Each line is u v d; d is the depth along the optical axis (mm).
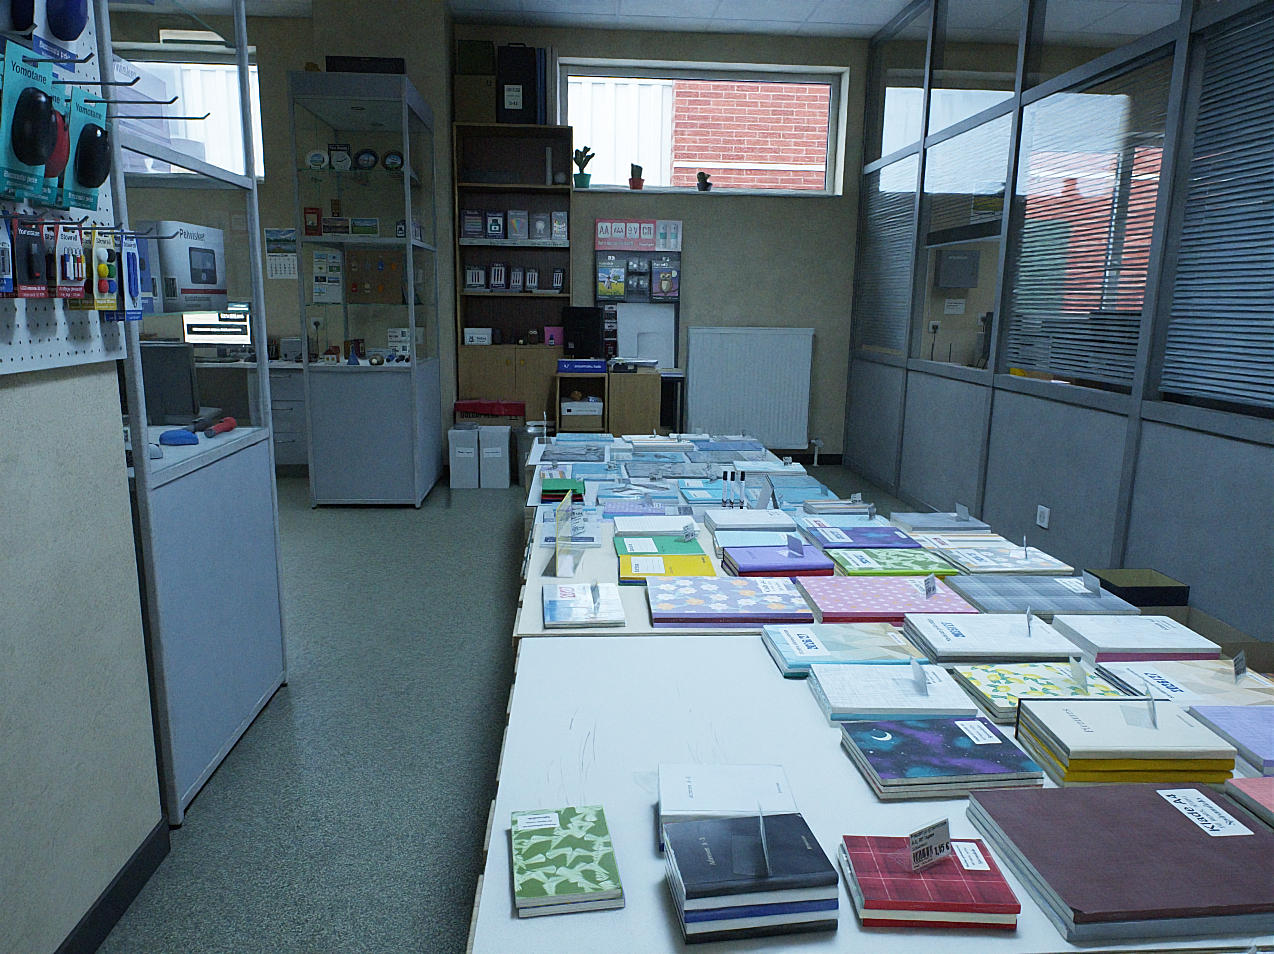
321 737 2367
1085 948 828
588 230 6069
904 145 6093
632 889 900
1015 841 942
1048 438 3688
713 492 3351
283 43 5713
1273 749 1128
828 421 6446
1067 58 6048
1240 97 2677
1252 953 726
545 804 1049
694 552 2054
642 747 1187
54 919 1477
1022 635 1495
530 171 5948
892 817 1034
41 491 1437
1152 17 5409
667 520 2313
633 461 4017
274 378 5584
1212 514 2736
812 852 869
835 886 837
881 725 1197
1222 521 2693
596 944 823
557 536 1889
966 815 1041
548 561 2008
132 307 1596
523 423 5693
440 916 1690
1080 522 3452
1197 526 2802
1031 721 1177
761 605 1652
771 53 5918
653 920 856
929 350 6390
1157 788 1051
